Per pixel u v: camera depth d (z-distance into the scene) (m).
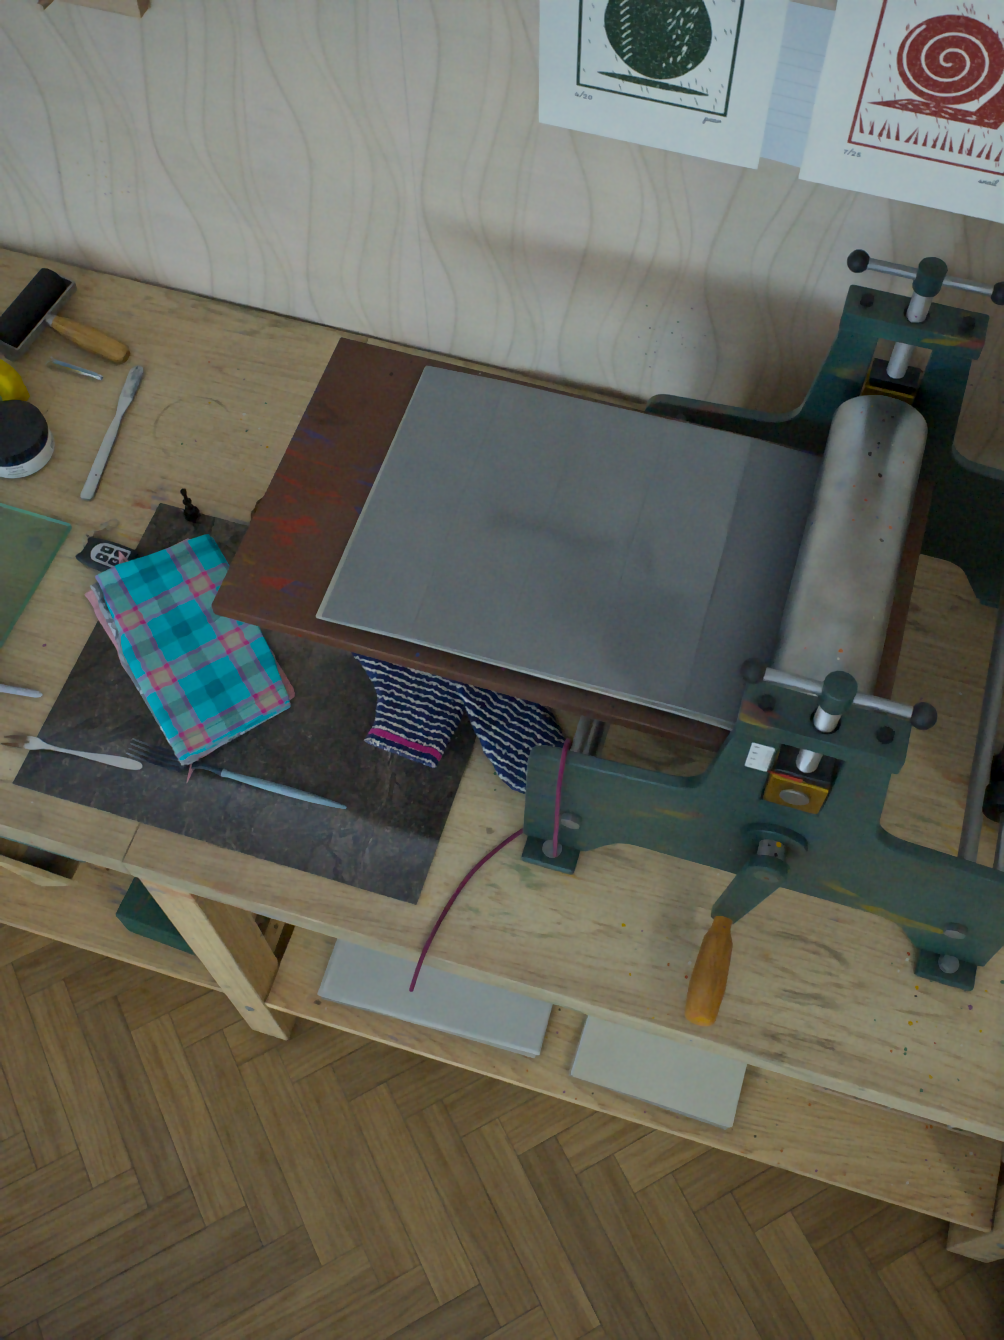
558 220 1.323
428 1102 1.984
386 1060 2.011
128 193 1.474
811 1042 1.183
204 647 1.342
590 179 1.267
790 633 1.047
